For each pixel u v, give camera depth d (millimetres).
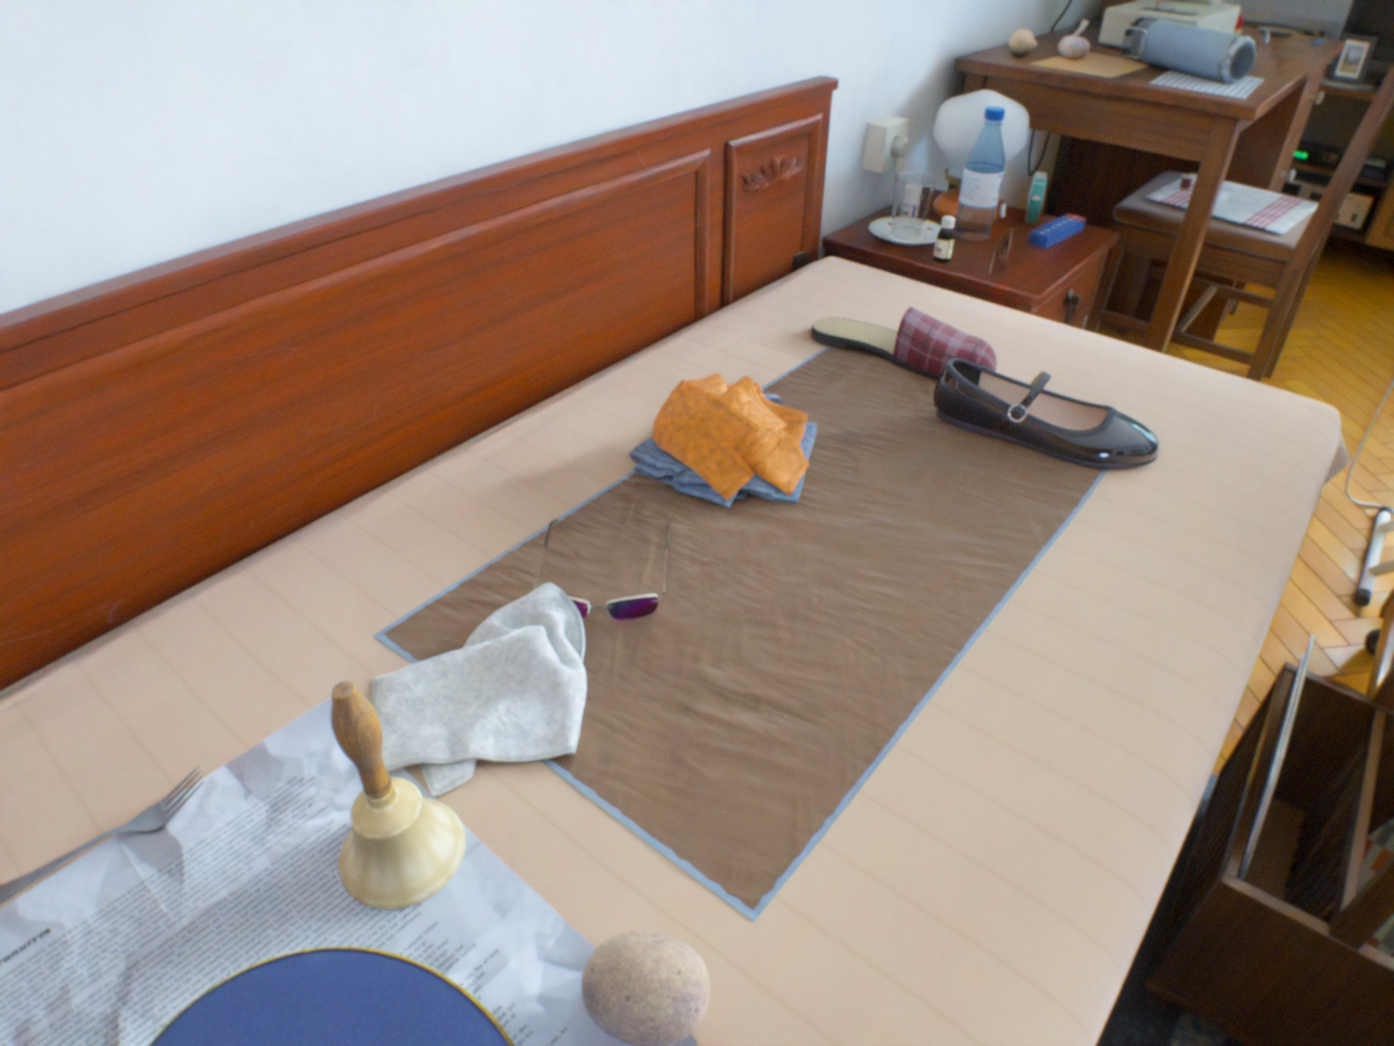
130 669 696
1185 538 842
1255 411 1039
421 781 619
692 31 1117
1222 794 1070
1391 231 2638
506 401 1056
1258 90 1491
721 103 1169
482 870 564
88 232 680
